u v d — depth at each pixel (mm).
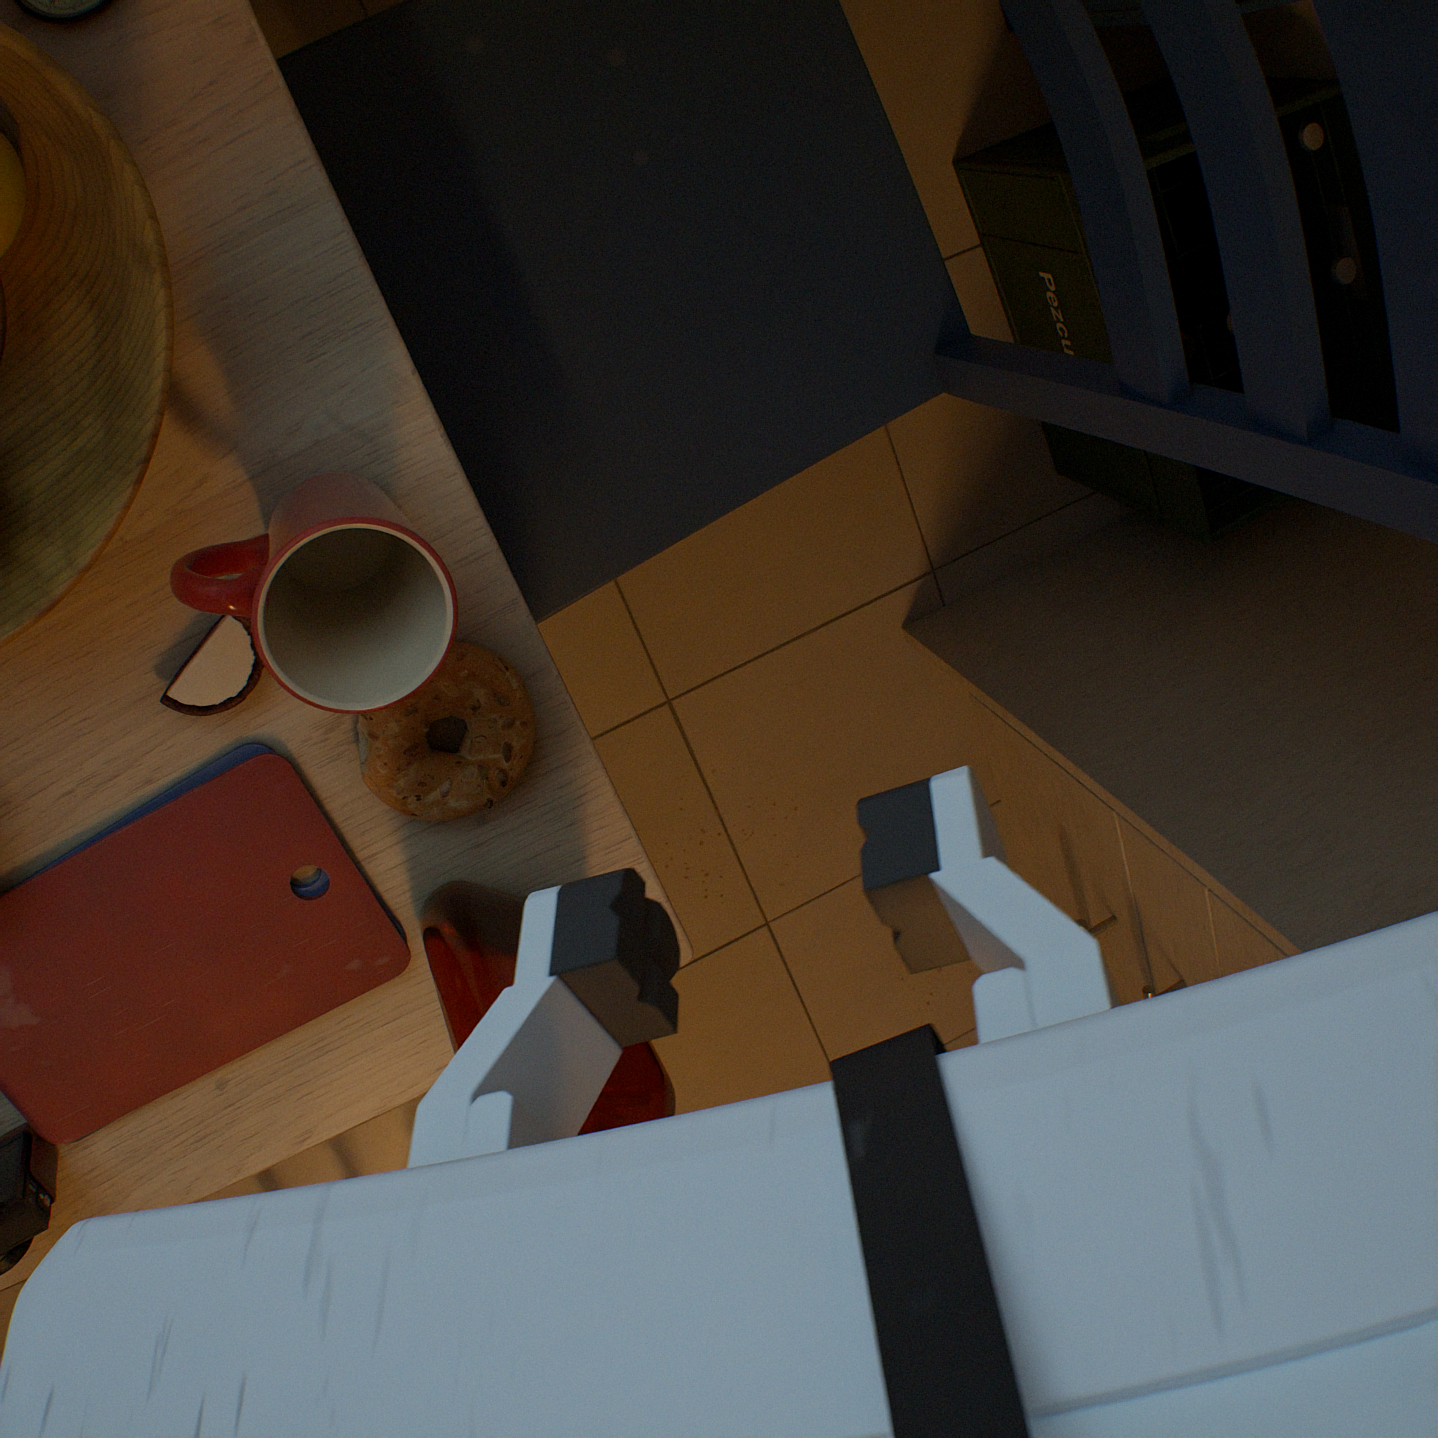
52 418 525
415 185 820
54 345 518
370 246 827
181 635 609
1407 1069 107
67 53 489
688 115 853
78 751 614
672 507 964
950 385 980
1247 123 585
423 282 848
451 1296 133
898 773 1675
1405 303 567
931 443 1511
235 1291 145
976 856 158
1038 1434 103
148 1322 147
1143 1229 109
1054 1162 117
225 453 583
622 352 907
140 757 626
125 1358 144
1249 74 573
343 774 662
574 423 918
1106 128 680
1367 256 1275
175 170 526
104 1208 719
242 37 511
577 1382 121
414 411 603
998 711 1406
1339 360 1419
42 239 498
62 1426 140
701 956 1698
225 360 566
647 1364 120
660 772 1574
